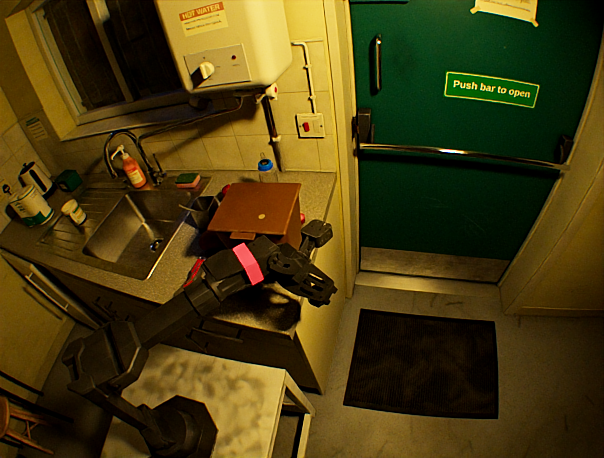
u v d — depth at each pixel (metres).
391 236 1.502
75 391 0.284
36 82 1.012
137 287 0.798
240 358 1.108
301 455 1.035
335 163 1.004
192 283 0.418
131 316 1.157
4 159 1.172
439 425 1.124
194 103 0.992
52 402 1.347
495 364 1.253
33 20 0.822
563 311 1.282
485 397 1.153
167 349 0.781
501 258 1.399
